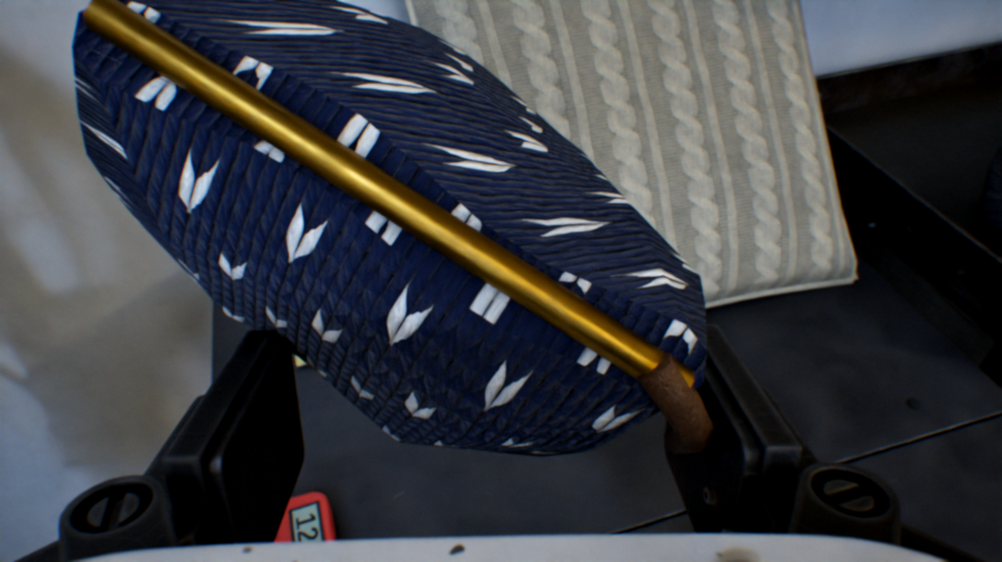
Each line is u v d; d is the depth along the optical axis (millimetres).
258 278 111
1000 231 673
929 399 570
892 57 859
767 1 609
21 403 811
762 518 97
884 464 527
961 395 572
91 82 99
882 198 693
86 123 105
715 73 589
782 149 603
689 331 102
